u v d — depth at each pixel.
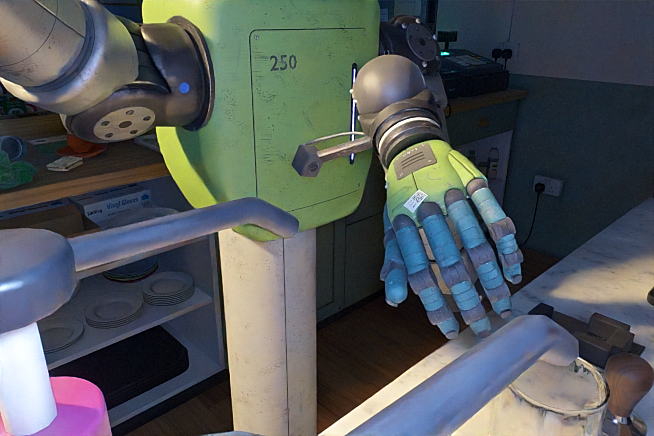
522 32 2.761
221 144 0.581
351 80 0.660
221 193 0.610
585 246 0.967
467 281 0.342
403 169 0.411
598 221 2.721
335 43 0.622
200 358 1.883
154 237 0.140
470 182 0.373
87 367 1.743
